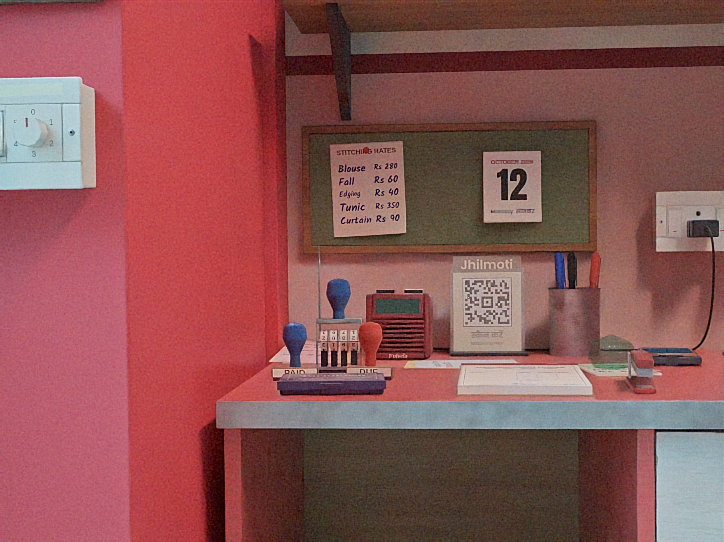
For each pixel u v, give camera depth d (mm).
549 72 1728
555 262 1637
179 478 1126
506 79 1733
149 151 1022
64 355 956
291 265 1765
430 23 1680
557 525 1727
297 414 1195
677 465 1187
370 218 1740
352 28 1712
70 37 949
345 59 1654
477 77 1737
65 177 903
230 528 1224
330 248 1744
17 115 905
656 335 1726
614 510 1353
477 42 1736
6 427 961
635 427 1169
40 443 959
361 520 1749
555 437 1724
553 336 1652
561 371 1340
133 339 965
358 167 1741
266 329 1670
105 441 955
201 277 1235
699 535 1187
